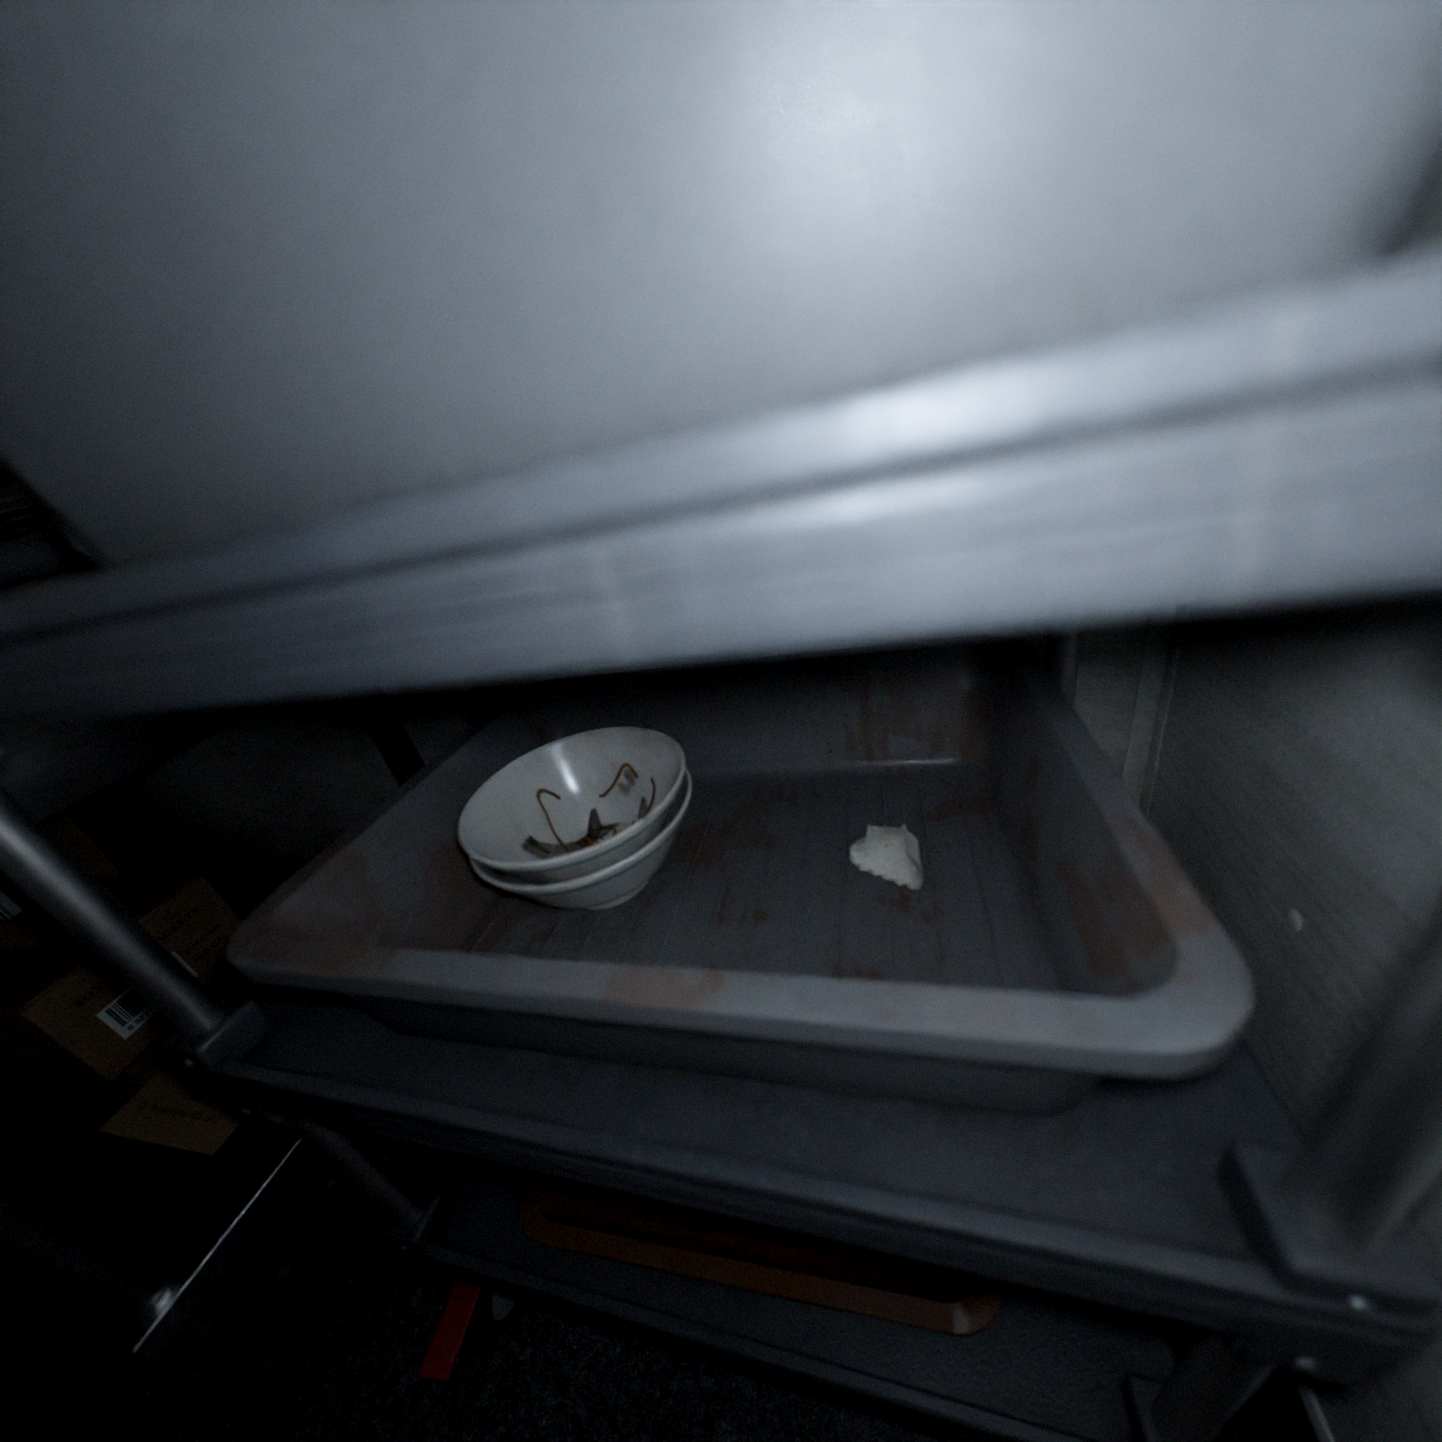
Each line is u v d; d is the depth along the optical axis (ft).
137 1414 2.033
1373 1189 0.598
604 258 0.440
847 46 0.347
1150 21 0.318
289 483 0.631
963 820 1.575
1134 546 0.311
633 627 0.411
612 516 0.377
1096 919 0.940
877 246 0.402
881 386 0.306
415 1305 2.146
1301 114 0.327
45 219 0.510
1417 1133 0.541
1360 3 0.300
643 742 1.718
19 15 0.423
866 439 0.316
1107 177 0.358
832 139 0.373
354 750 3.048
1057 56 0.333
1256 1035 1.402
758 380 0.470
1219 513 0.294
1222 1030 0.618
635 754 1.736
